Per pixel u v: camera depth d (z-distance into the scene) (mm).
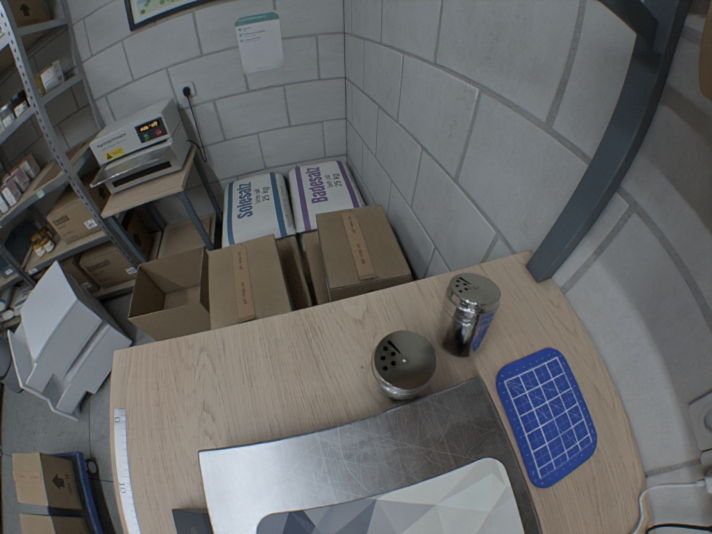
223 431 281
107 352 1066
